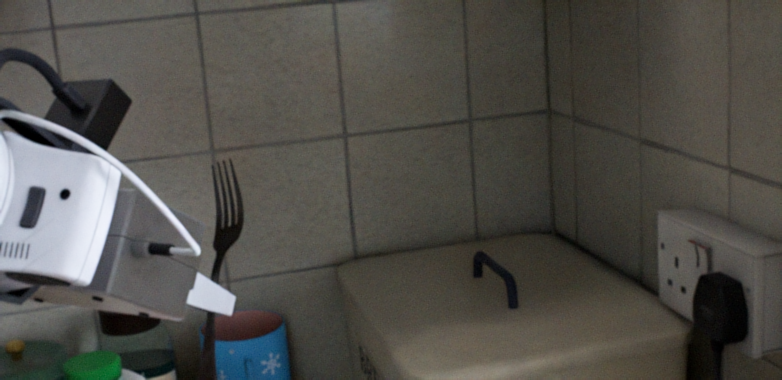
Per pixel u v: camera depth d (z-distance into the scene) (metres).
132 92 1.039
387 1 1.089
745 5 0.759
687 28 0.846
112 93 0.564
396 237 1.149
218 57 1.055
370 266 1.077
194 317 1.107
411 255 1.105
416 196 1.145
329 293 1.142
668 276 0.858
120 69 1.031
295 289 1.131
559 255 1.063
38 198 0.470
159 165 1.062
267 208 1.103
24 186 0.476
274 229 1.110
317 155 1.105
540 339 0.841
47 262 0.460
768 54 0.739
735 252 0.751
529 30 1.138
